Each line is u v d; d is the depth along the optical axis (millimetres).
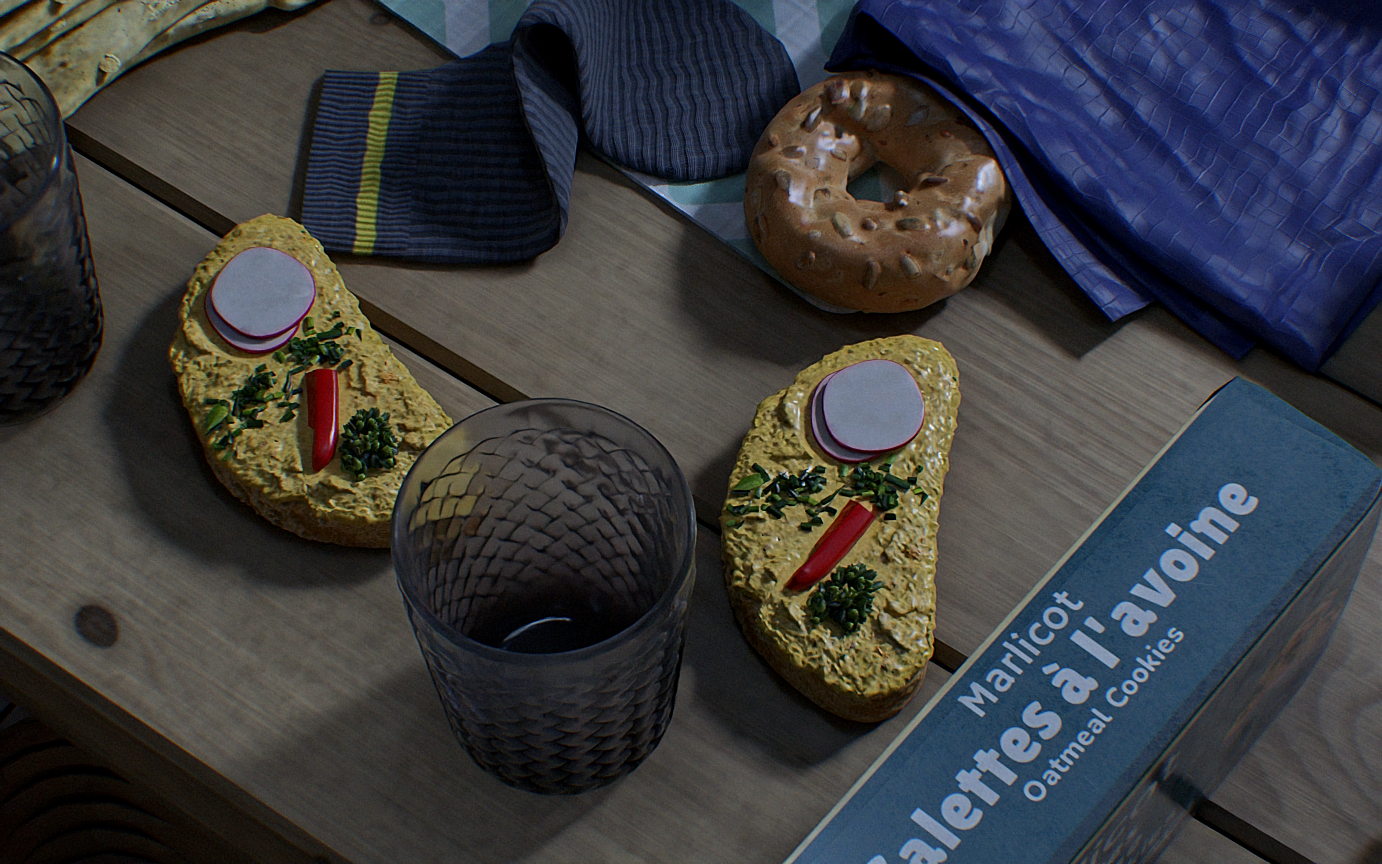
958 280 881
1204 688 700
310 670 828
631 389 878
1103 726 695
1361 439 866
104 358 887
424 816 803
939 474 839
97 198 920
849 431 841
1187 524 725
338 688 825
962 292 896
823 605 810
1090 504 855
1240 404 745
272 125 935
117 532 854
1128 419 871
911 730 696
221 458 845
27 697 1435
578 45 897
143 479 863
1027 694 700
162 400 878
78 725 854
